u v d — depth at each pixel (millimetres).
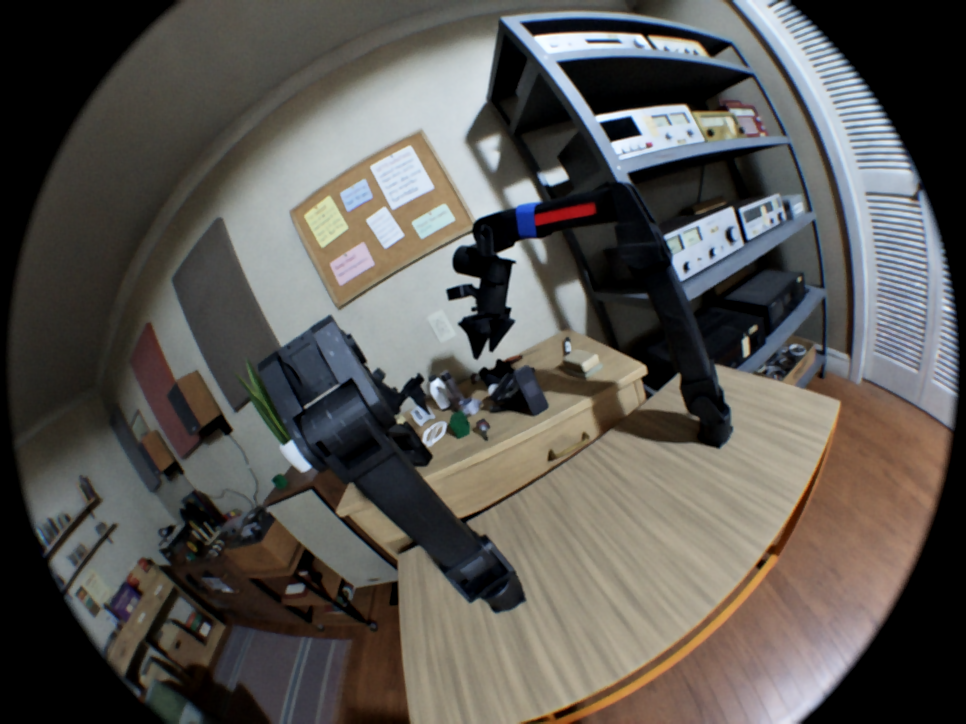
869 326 424
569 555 367
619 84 594
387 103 760
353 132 789
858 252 361
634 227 294
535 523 460
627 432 543
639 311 1086
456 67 723
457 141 843
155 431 1037
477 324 497
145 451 915
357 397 215
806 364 774
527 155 859
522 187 915
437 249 967
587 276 976
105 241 395
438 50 681
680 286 322
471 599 302
